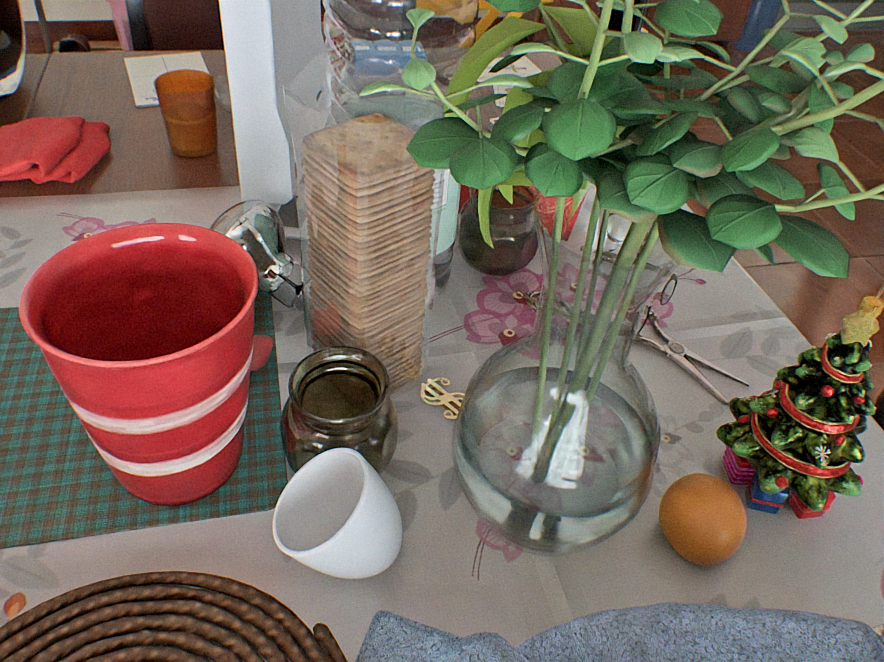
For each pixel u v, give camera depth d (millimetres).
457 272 660
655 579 451
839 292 1966
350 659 403
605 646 378
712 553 433
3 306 586
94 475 474
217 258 439
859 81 3035
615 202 295
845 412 432
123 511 457
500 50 368
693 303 651
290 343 579
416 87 257
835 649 348
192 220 688
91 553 437
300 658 393
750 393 573
